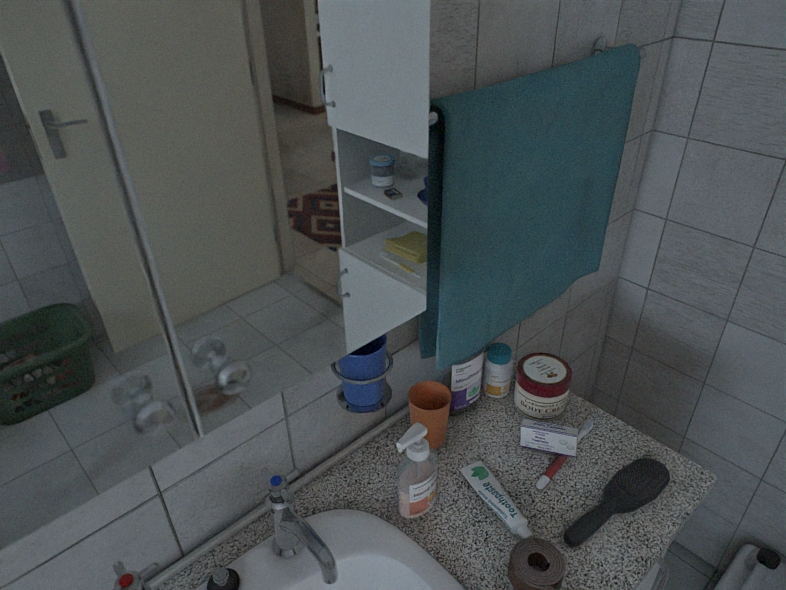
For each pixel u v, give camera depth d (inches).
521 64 36.53
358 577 33.56
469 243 33.60
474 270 35.06
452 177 30.31
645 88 49.03
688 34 47.95
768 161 47.26
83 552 28.50
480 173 31.79
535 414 41.35
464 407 41.80
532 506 35.72
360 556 32.80
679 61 49.25
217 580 30.54
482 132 30.48
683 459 38.50
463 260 33.89
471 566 32.54
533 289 41.57
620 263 60.76
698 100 49.42
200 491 32.28
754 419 56.91
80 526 27.78
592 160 39.91
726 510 63.44
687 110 50.30
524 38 35.72
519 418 41.91
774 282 50.56
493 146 31.71
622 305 62.98
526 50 36.31
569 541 33.11
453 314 35.54
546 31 36.92
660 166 53.97
